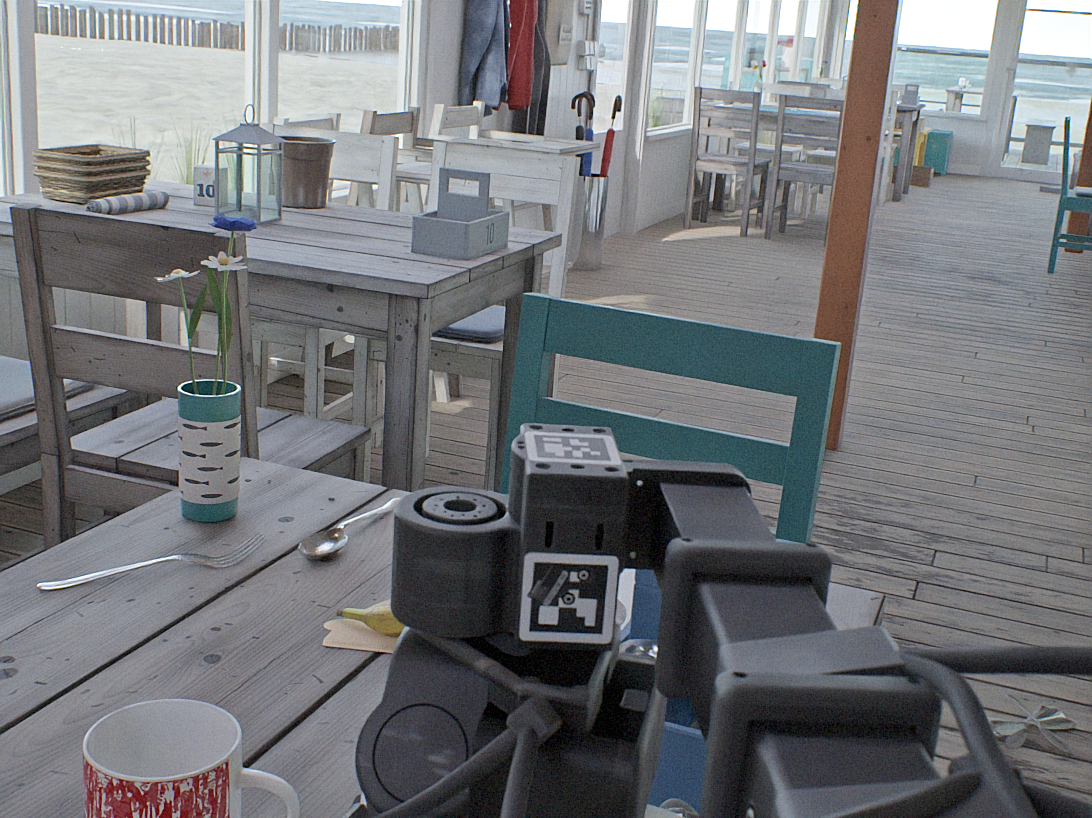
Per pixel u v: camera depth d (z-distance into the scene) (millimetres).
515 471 427
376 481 3601
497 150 3564
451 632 426
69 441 2295
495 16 5309
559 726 394
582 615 421
